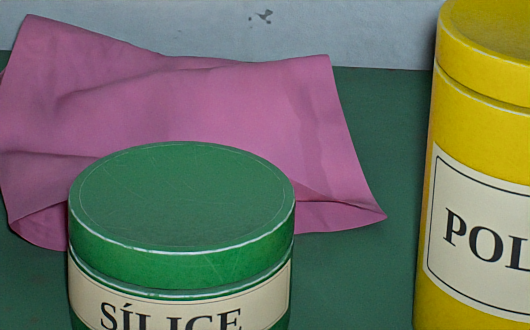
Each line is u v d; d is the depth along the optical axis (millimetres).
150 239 457
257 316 470
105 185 491
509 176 439
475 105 439
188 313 456
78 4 730
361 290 525
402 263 545
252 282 464
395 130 657
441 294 472
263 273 469
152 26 733
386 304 517
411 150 638
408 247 556
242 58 738
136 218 470
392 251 553
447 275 466
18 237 552
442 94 455
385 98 691
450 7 469
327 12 727
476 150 444
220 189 492
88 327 475
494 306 456
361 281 531
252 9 728
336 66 726
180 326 458
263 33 732
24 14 733
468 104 442
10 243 547
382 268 540
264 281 469
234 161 512
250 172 504
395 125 662
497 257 449
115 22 733
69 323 497
